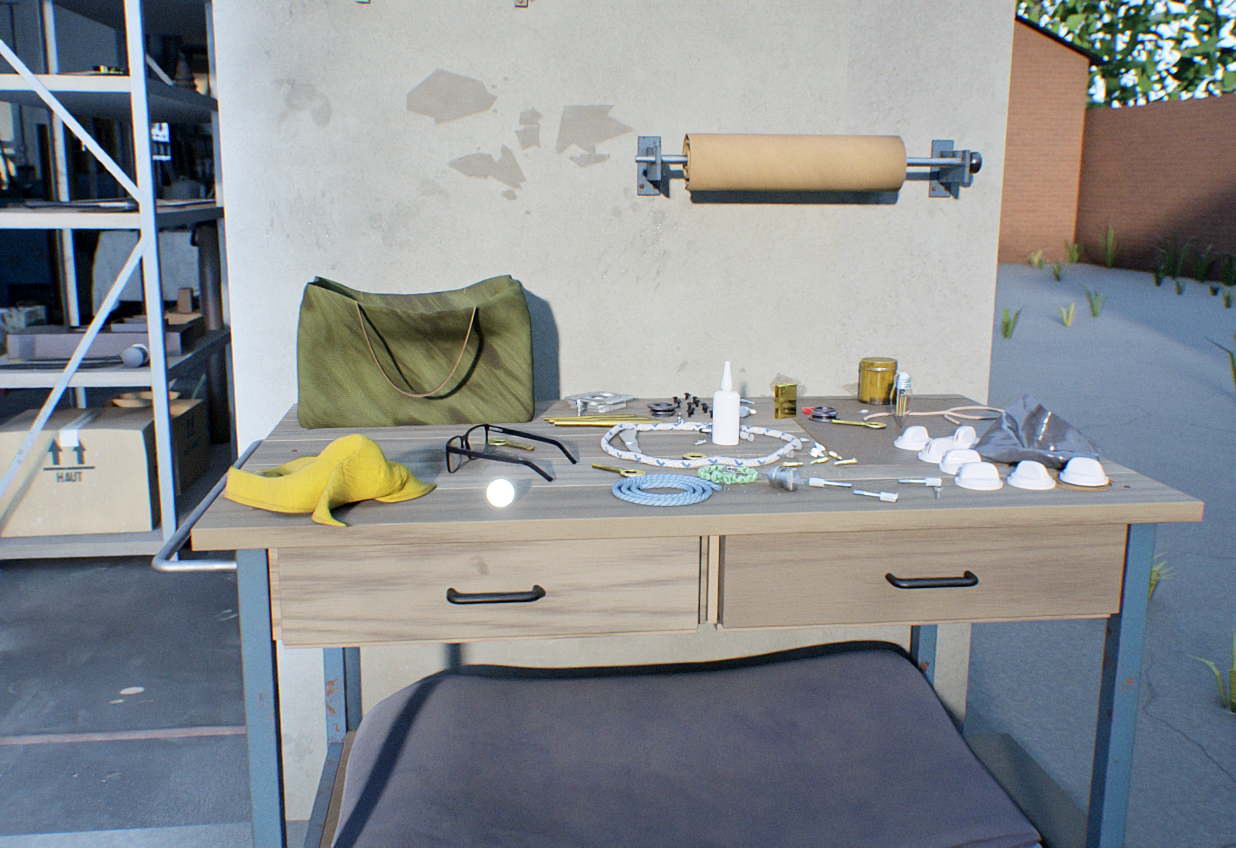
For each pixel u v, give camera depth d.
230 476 1.401
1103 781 1.521
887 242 2.078
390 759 1.797
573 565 1.351
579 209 2.002
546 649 2.153
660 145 1.991
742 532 1.356
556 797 1.764
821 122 2.022
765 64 1.991
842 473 1.544
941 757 1.794
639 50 1.962
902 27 2.007
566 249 2.013
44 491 3.508
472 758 1.796
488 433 1.770
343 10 1.894
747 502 1.400
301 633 1.328
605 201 2.005
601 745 1.859
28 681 2.742
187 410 4.092
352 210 1.957
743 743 1.871
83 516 3.542
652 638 2.173
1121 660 1.483
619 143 1.988
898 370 2.128
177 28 4.837
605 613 1.368
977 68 2.036
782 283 2.070
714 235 2.039
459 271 1.998
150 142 3.273
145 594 3.320
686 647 2.185
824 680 1.957
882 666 1.992
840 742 1.851
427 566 1.331
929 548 1.401
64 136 8.789
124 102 3.704
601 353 2.056
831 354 2.107
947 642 2.248
